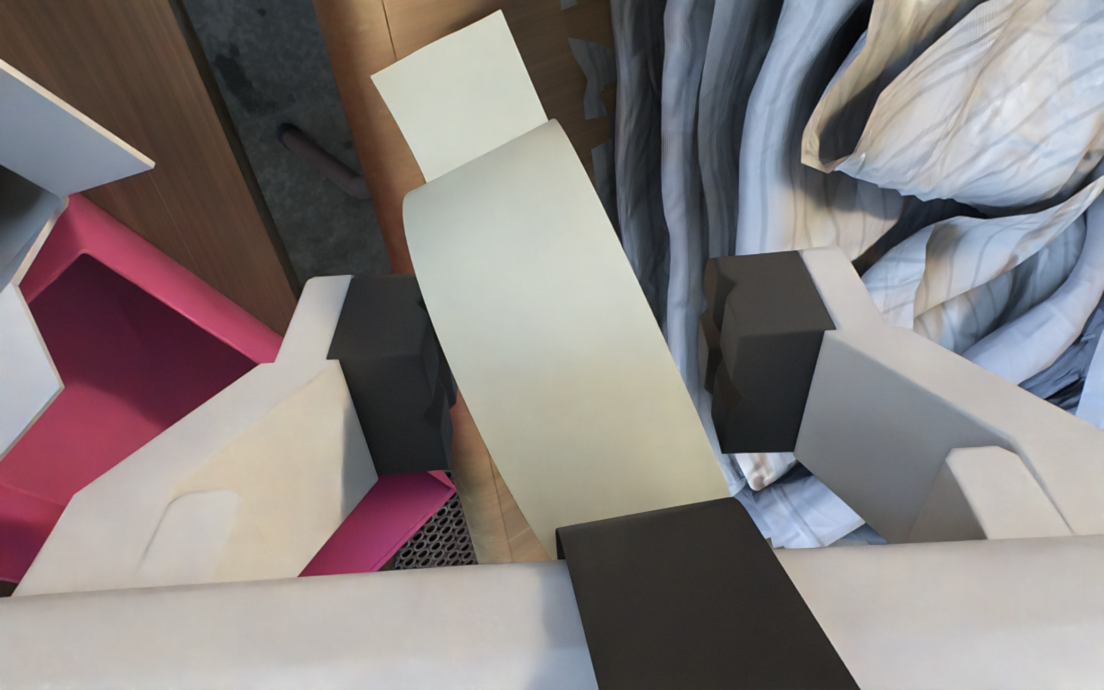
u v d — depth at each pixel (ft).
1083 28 0.851
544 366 0.216
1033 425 0.196
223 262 0.812
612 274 0.215
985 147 0.873
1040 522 0.173
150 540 0.181
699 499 0.235
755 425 0.266
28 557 0.737
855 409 0.237
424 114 0.327
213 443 0.206
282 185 3.271
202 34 2.793
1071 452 0.188
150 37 0.665
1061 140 0.901
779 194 0.786
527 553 1.325
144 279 0.637
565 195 0.226
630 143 0.870
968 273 1.090
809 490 1.193
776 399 0.257
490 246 0.226
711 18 0.742
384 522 1.034
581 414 0.217
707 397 1.107
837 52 0.732
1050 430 0.194
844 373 0.234
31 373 0.445
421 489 1.034
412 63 0.316
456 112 0.328
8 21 0.611
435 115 0.328
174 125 0.713
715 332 0.288
